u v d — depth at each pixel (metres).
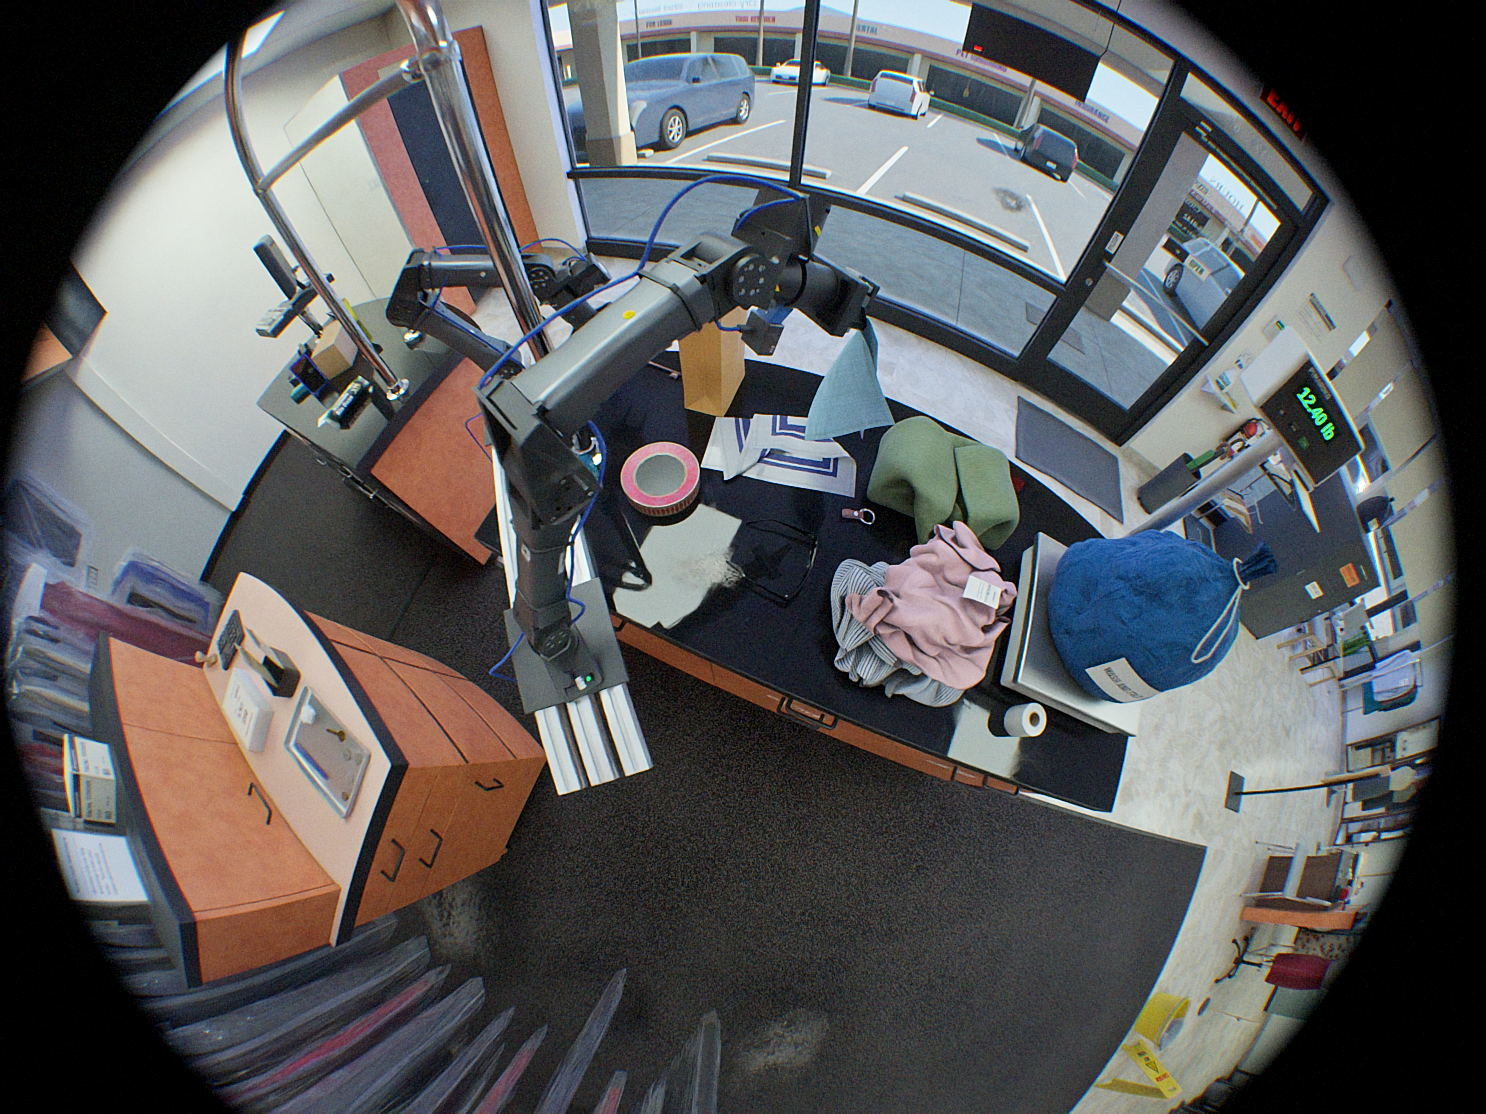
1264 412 0.211
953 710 0.658
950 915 1.201
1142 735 1.413
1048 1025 0.869
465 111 0.201
